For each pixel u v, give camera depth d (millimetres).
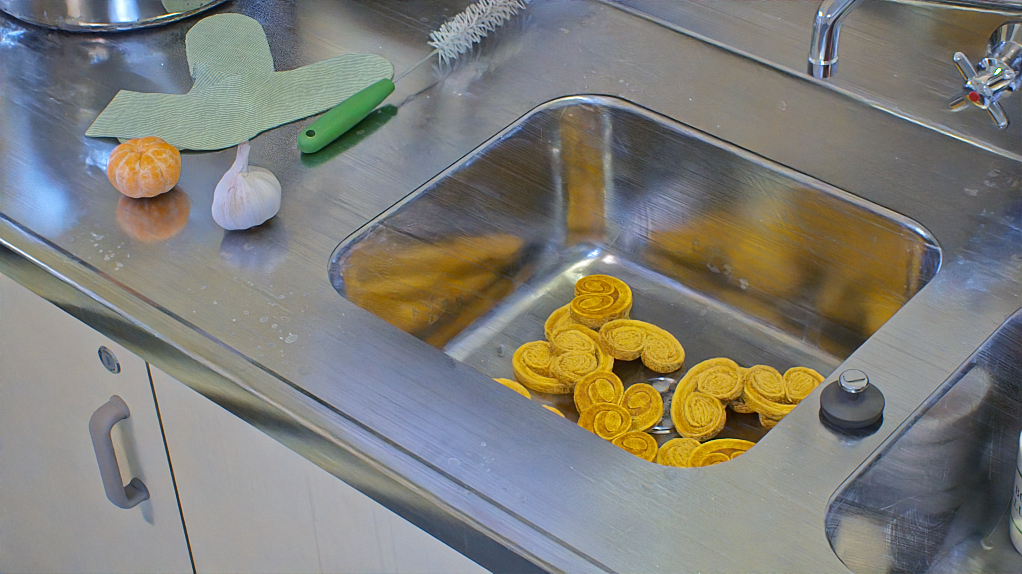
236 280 1488
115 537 1752
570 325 1659
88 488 1735
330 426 1345
